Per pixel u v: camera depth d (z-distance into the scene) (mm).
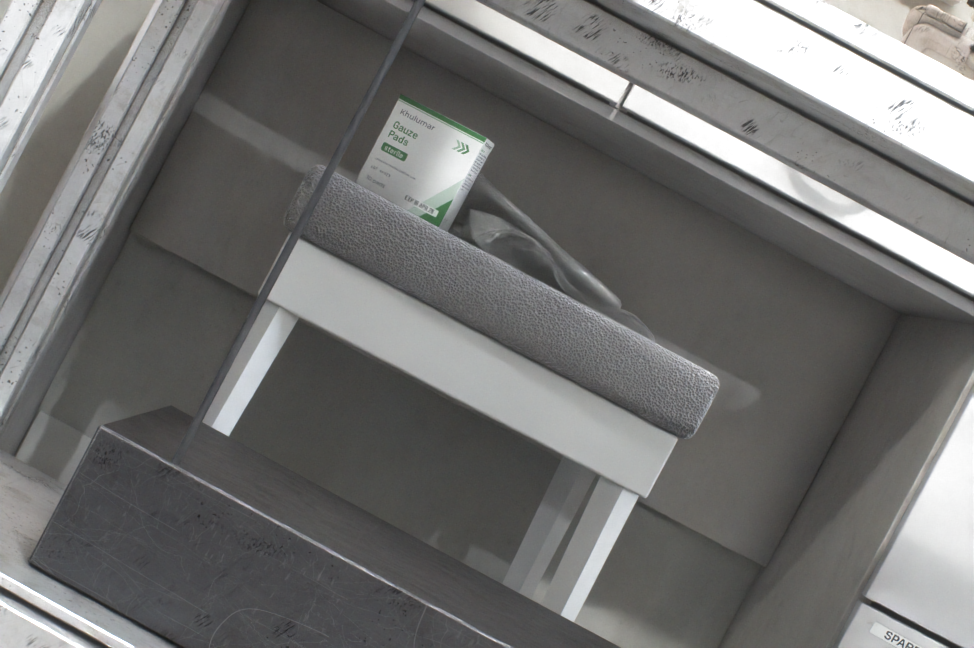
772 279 2269
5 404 1600
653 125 1992
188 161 2259
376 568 1331
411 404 2300
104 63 2291
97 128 1600
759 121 1585
